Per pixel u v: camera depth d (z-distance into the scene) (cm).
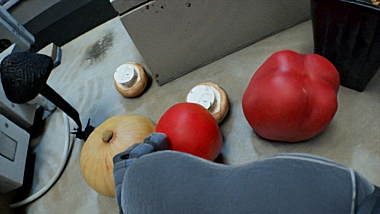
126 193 8.2
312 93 15.5
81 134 28.0
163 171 7.4
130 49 38.4
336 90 16.4
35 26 143.2
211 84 23.5
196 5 23.5
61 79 40.3
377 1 13.2
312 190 5.2
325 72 15.9
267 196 5.5
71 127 31.5
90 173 19.0
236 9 25.3
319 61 16.3
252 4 25.3
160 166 7.6
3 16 60.9
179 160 7.6
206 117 18.3
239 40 28.8
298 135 17.7
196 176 6.9
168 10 23.0
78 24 153.7
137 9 21.9
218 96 22.8
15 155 25.6
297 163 5.9
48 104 37.0
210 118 18.5
